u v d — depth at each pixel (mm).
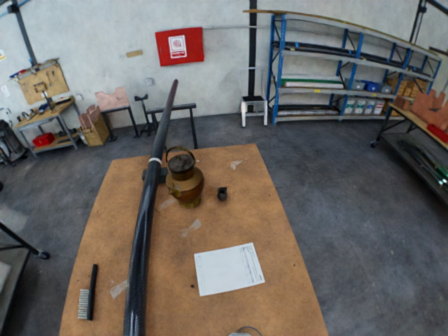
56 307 1217
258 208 1054
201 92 3558
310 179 2434
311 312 619
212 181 1228
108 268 792
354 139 3139
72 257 1657
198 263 829
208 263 828
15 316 1019
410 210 1861
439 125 1675
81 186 2498
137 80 3192
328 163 2659
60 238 1822
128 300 585
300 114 3503
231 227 972
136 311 558
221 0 2430
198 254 863
